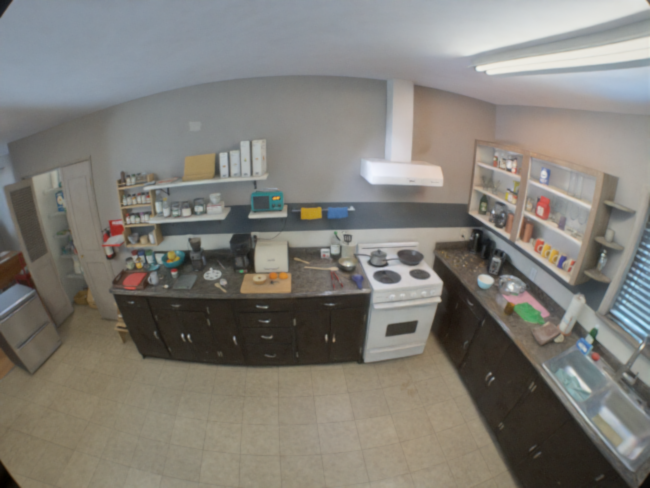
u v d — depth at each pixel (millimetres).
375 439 1685
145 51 800
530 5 388
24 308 1490
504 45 725
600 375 955
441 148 2361
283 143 2195
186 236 2384
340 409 1985
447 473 1291
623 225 984
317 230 2533
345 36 1003
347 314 2184
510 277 2083
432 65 1347
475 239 2613
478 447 1444
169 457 1298
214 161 2064
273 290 2013
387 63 1469
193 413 1765
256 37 965
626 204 950
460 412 1823
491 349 1737
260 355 2265
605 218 1087
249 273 2263
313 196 2406
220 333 2123
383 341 2328
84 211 2087
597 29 349
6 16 235
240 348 2210
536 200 1879
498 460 1276
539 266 1872
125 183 1994
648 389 670
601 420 790
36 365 1527
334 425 1828
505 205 2337
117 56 734
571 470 688
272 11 693
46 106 973
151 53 851
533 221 1940
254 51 1193
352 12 719
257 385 2184
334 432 1762
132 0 391
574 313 1293
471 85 1666
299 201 2408
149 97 1820
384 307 2116
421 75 1687
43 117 1180
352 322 2225
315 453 1569
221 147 2131
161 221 2033
